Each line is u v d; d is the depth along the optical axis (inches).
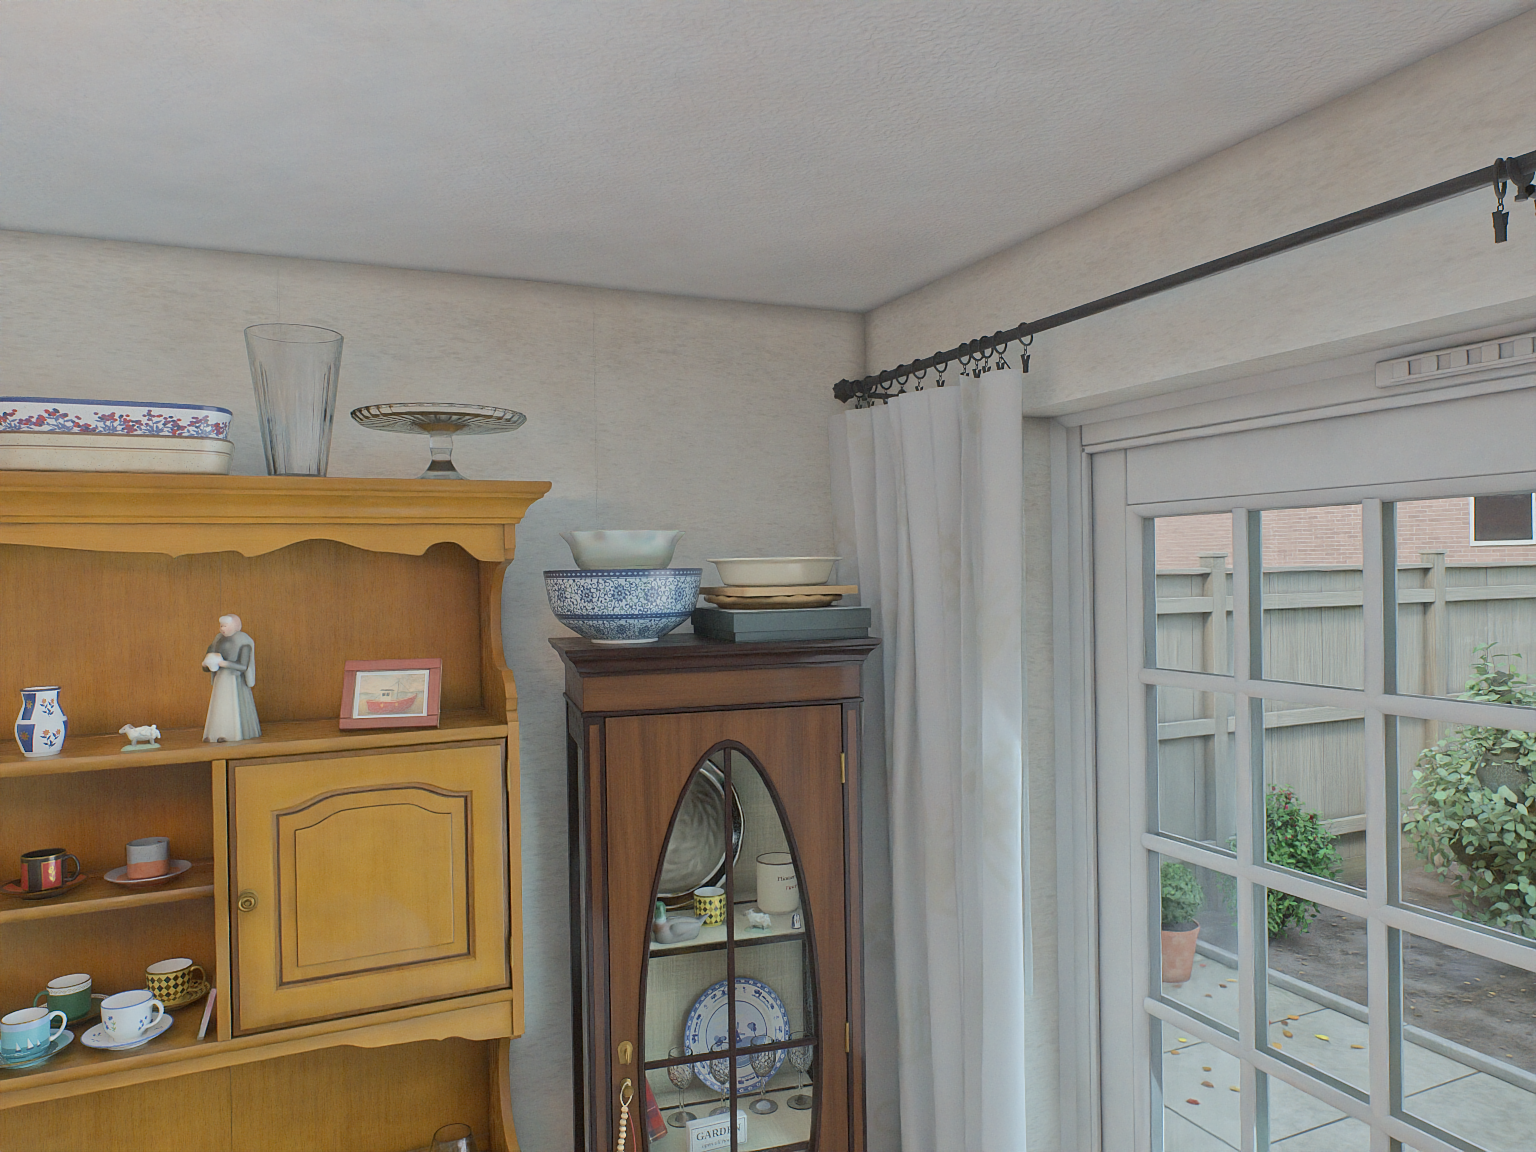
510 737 67.30
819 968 71.65
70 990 62.80
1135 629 70.78
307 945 62.39
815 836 71.55
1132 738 70.98
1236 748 63.45
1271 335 53.50
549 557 79.64
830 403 89.63
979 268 75.86
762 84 47.50
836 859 71.99
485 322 77.68
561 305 80.03
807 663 71.07
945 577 71.71
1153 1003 70.08
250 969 61.09
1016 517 65.92
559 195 61.12
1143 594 70.60
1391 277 47.65
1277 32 43.59
